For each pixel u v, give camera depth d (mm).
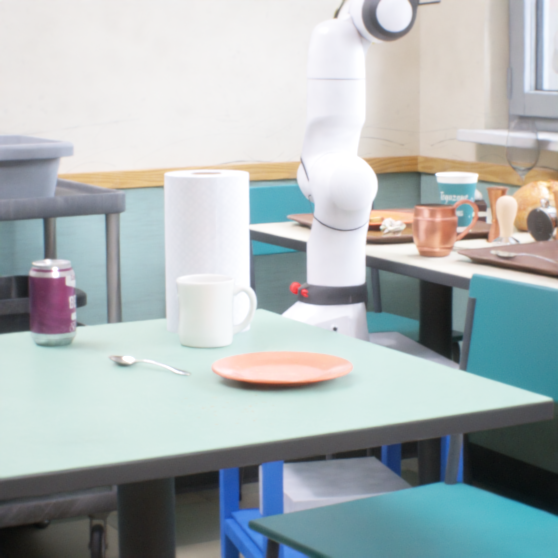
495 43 4182
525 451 4129
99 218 4025
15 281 3829
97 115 3998
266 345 2305
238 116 4186
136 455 1708
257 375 2072
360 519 2445
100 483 1678
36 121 3922
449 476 2626
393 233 3460
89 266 4028
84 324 3806
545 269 2897
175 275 2386
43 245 3962
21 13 3868
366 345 2300
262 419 1866
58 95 3941
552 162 3960
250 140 4212
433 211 3159
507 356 2533
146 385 2048
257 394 1995
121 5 3991
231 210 2366
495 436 4240
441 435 1882
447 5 4298
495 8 4169
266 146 4237
